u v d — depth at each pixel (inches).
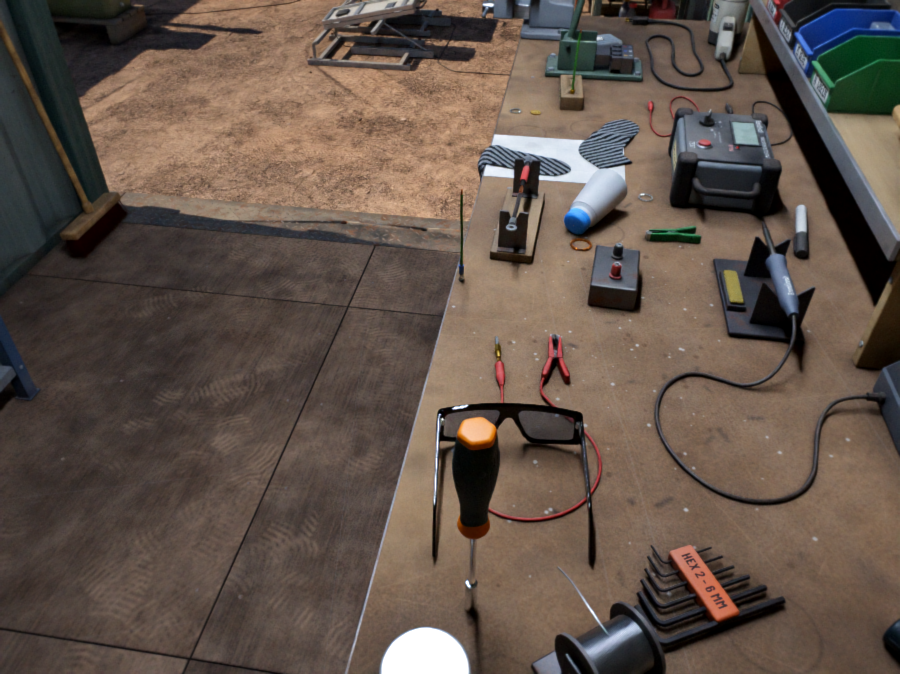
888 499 28.44
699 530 27.30
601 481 29.08
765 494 28.60
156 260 105.10
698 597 24.77
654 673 21.58
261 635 61.35
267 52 174.31
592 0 192.71
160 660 59.75
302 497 72.39
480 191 47.62
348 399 83.08
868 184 33.78
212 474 74.67
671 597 25.19
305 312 95.64
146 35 183.68
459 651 22.37
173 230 111.47
